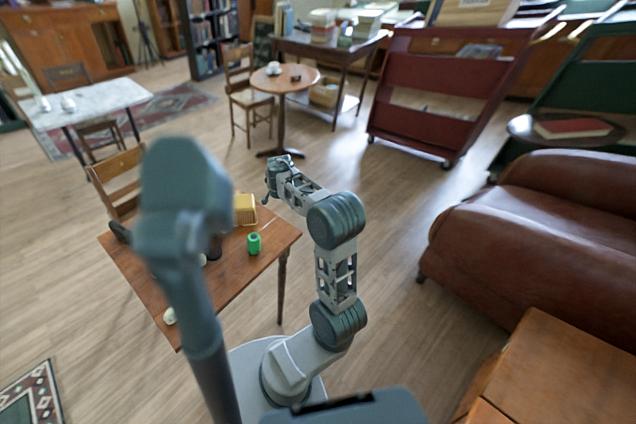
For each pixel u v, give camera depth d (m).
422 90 2.556
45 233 2.449
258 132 3.493
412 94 3.798
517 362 1.100
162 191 0.230
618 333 1.207
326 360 0.732
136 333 1.751
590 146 1.734
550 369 1.087
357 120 3.480
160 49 5.774
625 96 1.920
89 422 1.459
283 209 2.457
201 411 1.437
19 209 2.696
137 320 1.811
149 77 5.172
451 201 2.365
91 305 1.918
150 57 5.455
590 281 1.192
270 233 1.206
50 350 1.732
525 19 2.188
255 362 0.818
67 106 2.230
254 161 3.039
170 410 1.453
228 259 1.121
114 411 1.477
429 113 2.552
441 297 1.786
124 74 5.276
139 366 1.613
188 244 0.198
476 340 1.609
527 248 1.283
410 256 2.011
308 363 0.729
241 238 1.198
